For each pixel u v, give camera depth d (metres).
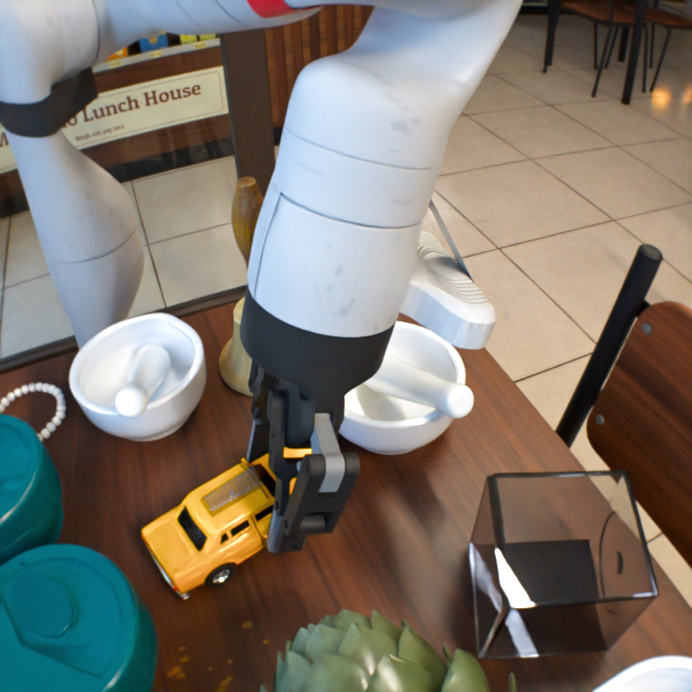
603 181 2.286
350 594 0.347
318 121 0.224
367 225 0.243
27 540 0.331
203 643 0.325
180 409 0.409
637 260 0.443
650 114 2.897
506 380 0.469
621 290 0.467
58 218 0.456
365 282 0.256
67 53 0.361
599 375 0.509
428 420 0.378
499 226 2.024
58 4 0.336
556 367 1.538
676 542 0.451
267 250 0.261
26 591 0.280
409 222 0.252
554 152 2.469
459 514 0.385
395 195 0.238
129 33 0.378
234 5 0.245
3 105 0.375
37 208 0.454
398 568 0.359
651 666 0.257
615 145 2.557
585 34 4.158
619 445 0.500
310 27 2.204
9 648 0.258
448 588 0.348
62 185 0.432
